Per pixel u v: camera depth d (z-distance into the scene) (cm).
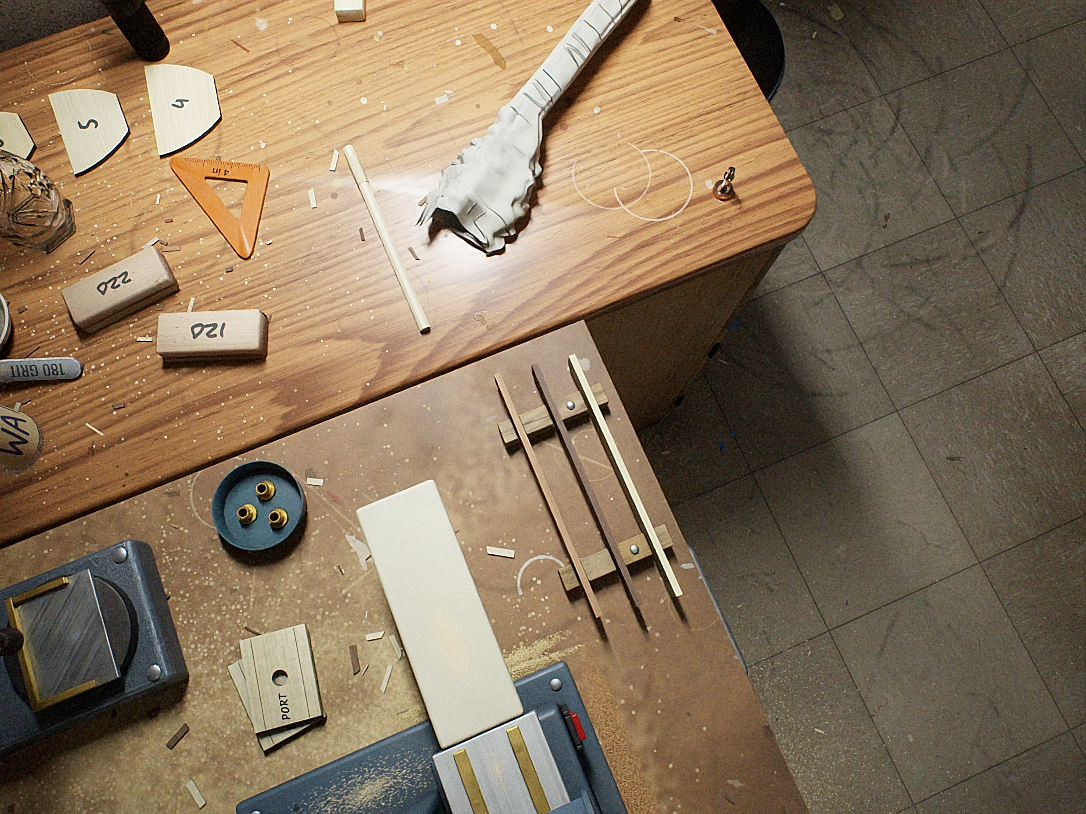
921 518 144.1
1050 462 146.8
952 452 147.1
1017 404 149.4
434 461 56.9
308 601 54.5
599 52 74.9
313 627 54.0
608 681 53.3
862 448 147.2
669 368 108.1
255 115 73.0
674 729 52.6
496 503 56.2
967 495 145.2
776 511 144.3
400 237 70.1
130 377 66.9
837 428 148.1
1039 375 150.8
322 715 52.1
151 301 68.1
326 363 67.3
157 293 67.5
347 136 72.5
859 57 167.6
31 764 51.9
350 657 53.6
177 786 51.6
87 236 70.0
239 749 52.1
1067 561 142.4
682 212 70.9
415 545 48.0
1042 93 165.8
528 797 44.7
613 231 70.4
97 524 55.6
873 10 170.5
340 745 52.2
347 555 55.2
